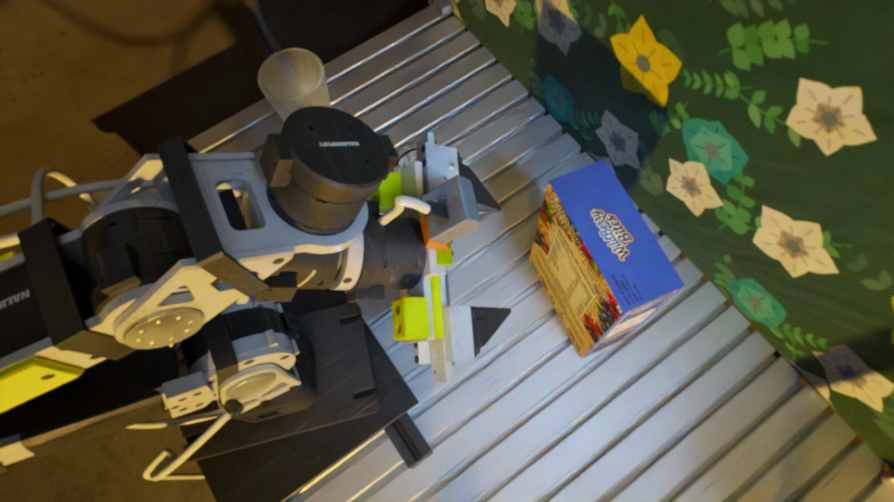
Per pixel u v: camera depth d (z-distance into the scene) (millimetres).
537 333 651
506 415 617
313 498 590
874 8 342
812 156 443
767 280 579
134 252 290
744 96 466
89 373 396
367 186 295
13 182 836
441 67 812
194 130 971
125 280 276
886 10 337
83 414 378
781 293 572
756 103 460
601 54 597
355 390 586
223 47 877
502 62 801
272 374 456
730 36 444
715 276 655
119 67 798
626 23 536
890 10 336
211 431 461
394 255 386
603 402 631
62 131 821
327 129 304
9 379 281
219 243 270
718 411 612
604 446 613
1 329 289
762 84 444
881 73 361
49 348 283
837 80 389
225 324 434
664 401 630
